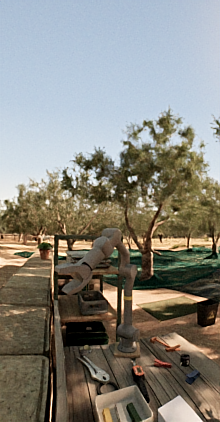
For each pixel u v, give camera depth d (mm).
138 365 765
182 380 647
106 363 785
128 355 838
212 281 5406
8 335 679
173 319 3009
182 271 7422
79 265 733
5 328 734
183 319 2964
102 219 11407
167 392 594
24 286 1474
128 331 893
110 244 827
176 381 644
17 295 1226
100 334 1434
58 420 266
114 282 5916
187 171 4566
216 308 2642
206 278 5886
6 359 538
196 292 4474
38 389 424
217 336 2233
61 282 3002
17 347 605
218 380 638
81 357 829
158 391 600
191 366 727
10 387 423
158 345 942
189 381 637
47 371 500
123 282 5921
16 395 403
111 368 745
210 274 6435
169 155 5476
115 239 844
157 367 742
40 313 971
